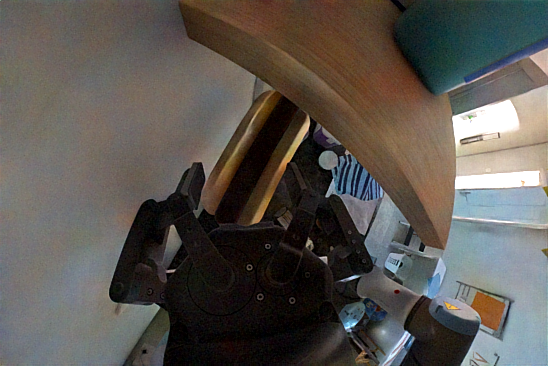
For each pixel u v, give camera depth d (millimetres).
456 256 1105
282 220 386
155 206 66
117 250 73
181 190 80
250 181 117
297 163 466
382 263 1745
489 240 780
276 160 125
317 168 485
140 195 81
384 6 84
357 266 60
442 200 59
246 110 191
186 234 55
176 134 87
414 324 108
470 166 1408
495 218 780
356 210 523
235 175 116
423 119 57
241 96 143
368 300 1545
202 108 96
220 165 108
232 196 109
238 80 111
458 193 1110
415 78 63
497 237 697
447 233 62
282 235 70
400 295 162
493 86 494
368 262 60
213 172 109
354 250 67
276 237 69
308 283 53
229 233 66
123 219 71
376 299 197
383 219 1776
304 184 105
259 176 125
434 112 68
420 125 54
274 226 75
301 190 102
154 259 55
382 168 51
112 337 94
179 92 63
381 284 208
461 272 933
